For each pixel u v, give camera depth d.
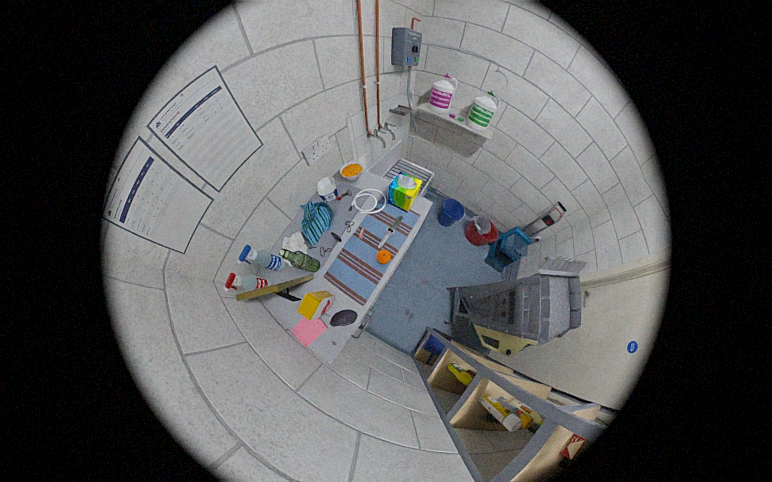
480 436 0.217
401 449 0.163
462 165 1.192
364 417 0.265
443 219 1.525
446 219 1.478
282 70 0.174
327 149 0.564
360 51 0.273
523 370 0.627
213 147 0.166
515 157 0.770
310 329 0.486
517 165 0.808
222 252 0.340
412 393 0.519
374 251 0.608
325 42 0.171
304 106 0.339
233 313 0.311
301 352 0.427
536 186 0.801
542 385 0.293
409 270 1.483
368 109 0.606
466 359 0.541
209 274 0.299
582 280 0.458
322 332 0.489
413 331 1.284
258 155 0.320
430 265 1.502
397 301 1.382
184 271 0.190
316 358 0.457
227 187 0.274
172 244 0.135
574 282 0.432
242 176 0.308
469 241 1.584
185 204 0.153
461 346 1.117
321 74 0.280
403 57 0.377
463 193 1.481
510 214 1.243
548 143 0.478
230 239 0.363
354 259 0.596
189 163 0.121
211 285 0.297
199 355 0.098
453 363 0.697
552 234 0.961
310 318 0.339
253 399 0.129
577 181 0.452
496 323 0.674
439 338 0.936
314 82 0.289
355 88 0.441
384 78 0.502
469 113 0.666
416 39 0.293
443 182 1.531
